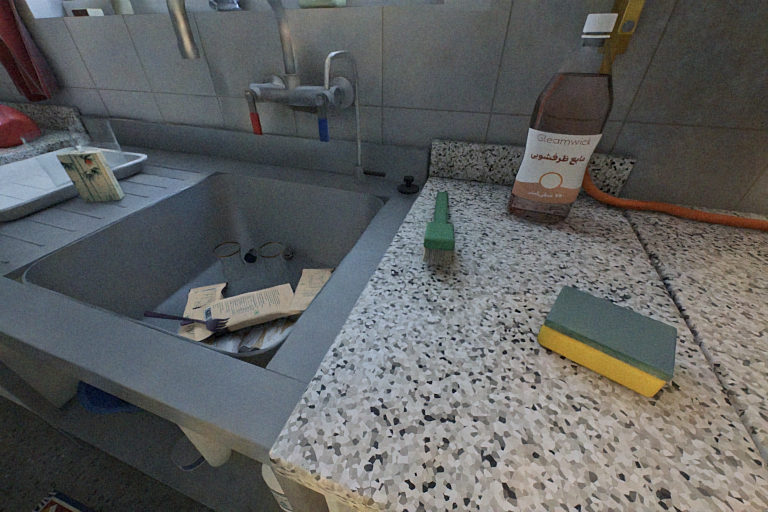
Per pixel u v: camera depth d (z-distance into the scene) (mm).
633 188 533
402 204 573
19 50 791
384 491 202
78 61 792
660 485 203
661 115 467
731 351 285
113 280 542
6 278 413
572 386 259
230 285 680
